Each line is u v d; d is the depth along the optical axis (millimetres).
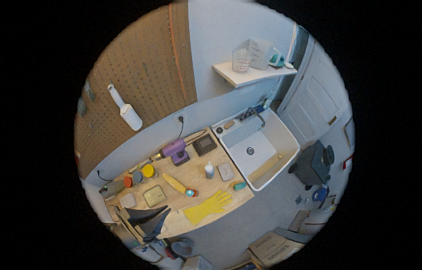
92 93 136
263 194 1382
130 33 109
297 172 1349
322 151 951
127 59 186
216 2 129
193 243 1028
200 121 734
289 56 540
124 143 469
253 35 337
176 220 525
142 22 99
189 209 560
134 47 168
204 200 595
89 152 269
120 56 157
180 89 423
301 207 1187
